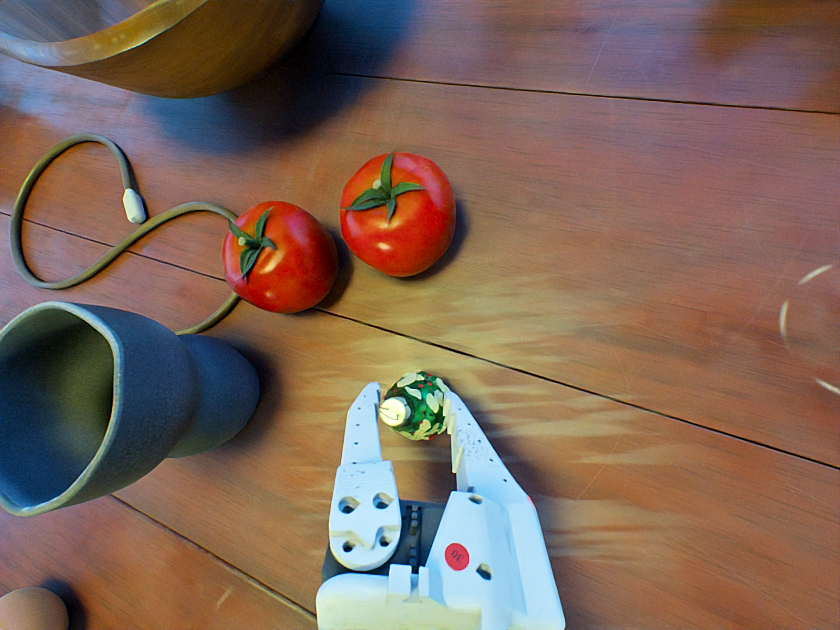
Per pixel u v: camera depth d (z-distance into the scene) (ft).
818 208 0.573
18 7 0.730
